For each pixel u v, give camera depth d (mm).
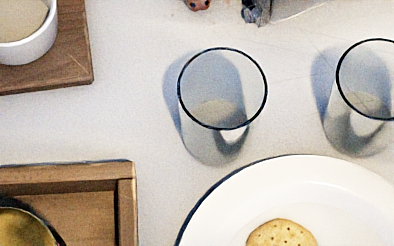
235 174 609
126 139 637
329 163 615
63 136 637
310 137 641
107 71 657
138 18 675
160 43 668
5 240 489
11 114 642
